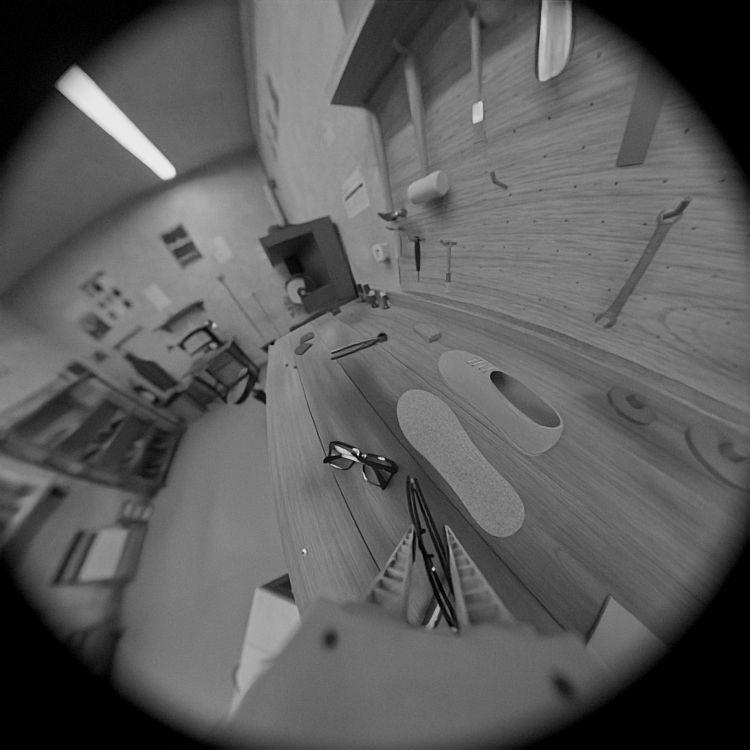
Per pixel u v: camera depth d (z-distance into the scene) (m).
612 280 0.120
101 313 0.837
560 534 0.095
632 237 0.079
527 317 0.272
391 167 0.300
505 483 0.157
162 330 1.355
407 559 0.075
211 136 0.602
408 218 0.379
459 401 0.283
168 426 1.656
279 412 0.388
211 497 0.942
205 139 0.598
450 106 0.130
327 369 0.474
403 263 0.517
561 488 0.127
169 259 1.100
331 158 0.435
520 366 0.292
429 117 0.162
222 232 1.291
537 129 0.087
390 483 0.212
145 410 1.408
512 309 0.294
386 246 0.537
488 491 0.159
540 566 0.083
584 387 0.202
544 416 0.178
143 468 1.047
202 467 1.198
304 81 0.229
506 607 0.068
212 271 1.438
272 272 1.854
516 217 0.188
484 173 0.178
